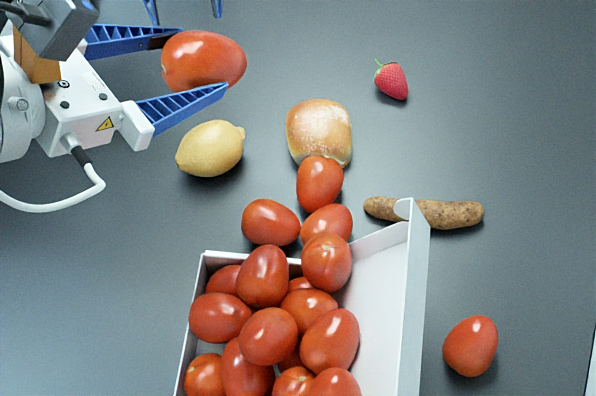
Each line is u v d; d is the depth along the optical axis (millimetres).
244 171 1092
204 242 1052
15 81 590
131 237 1055
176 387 919
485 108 1130
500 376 986
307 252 909
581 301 1022
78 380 984
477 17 1188
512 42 1171
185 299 1023
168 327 1009
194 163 1042
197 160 1040
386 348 851
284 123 1120
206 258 984
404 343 762
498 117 1124
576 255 1046
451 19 1187
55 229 1059
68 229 1059
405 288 773
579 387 981
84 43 678
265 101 1134
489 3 1197
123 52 715
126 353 997
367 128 1118
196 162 1041
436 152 1103
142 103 669
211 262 993
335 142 1058
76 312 1017
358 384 831
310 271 903
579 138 1111
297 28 1181
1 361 994
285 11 1192
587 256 1045
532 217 1066
